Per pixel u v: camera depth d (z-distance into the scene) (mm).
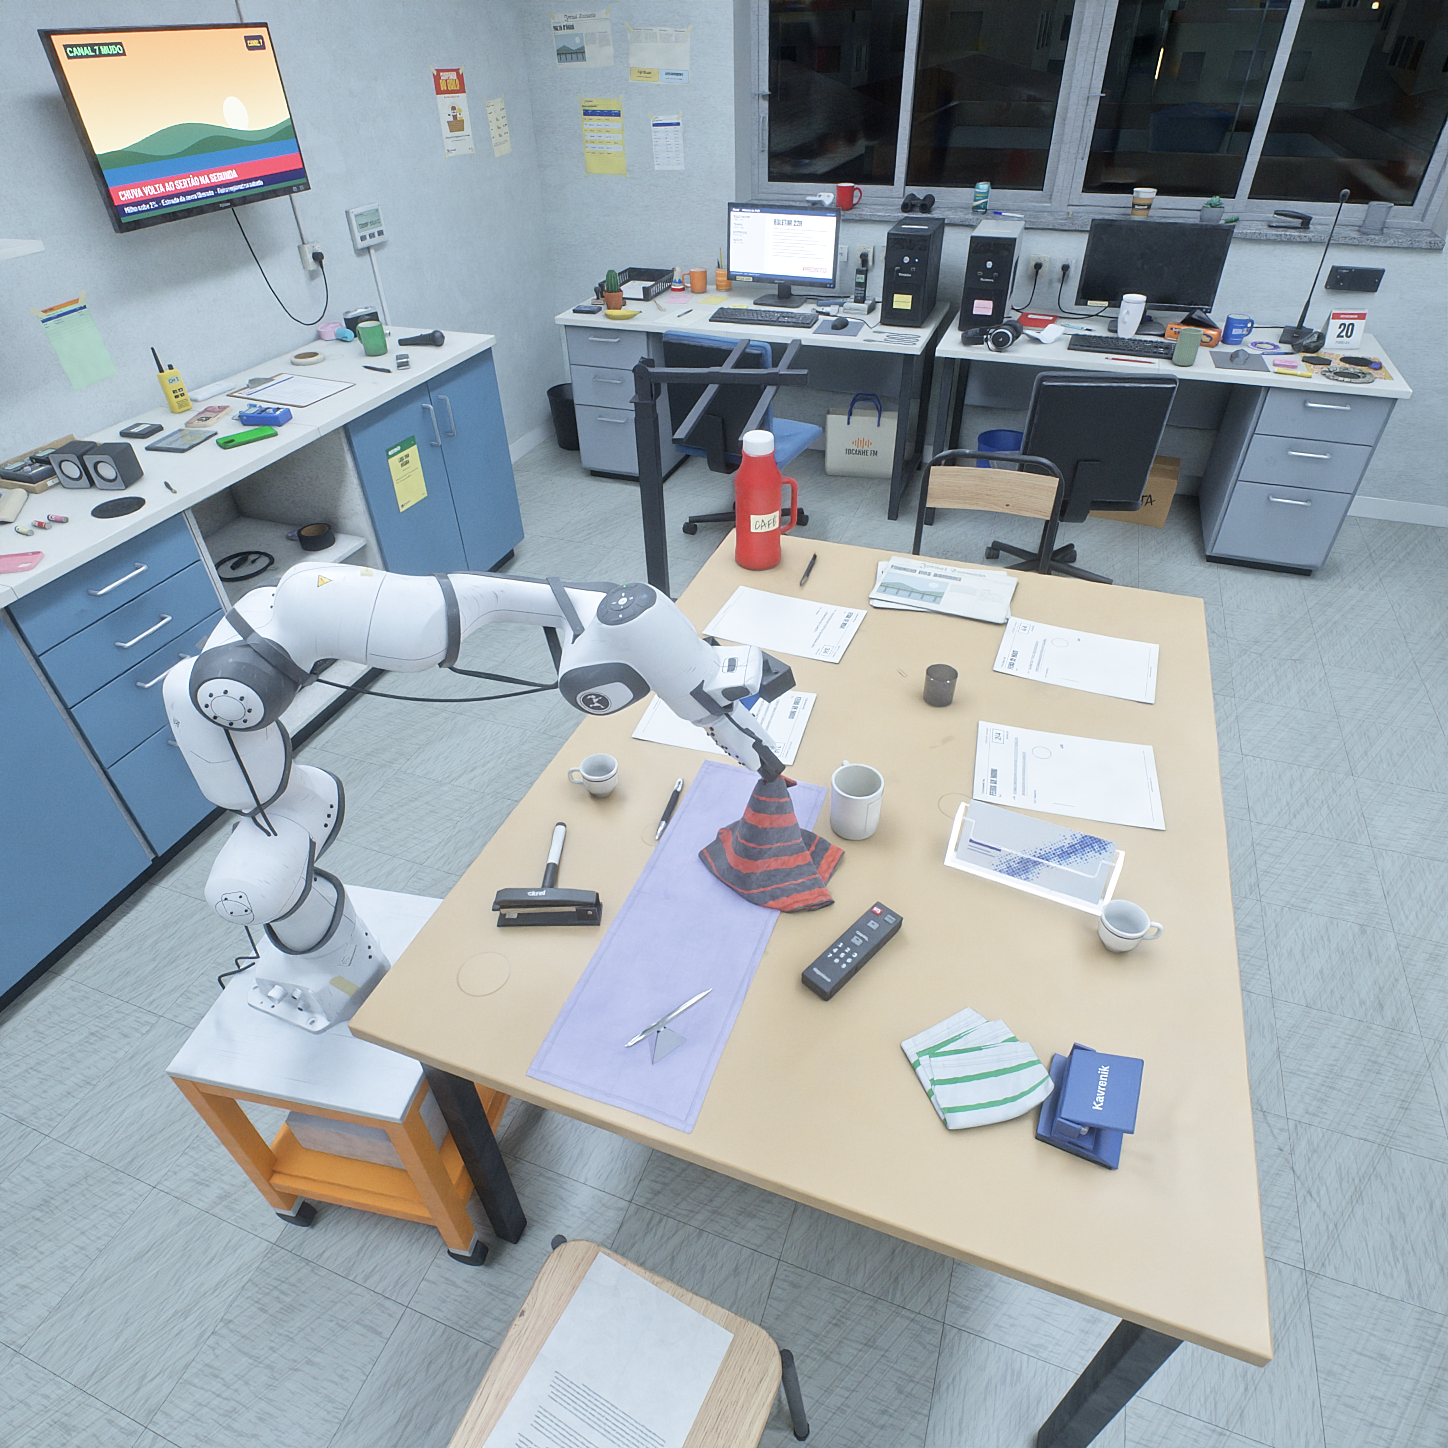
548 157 4190
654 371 2535
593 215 4279
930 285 3625
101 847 2143
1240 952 2118
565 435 4596
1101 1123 972
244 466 2285
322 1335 1534
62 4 2207
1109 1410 1166
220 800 1107
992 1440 1402
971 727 1610
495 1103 1646
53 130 2250
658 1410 1075
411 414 2874
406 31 3286
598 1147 1785
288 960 1332
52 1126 1837
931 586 1986
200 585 2259
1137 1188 977
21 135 2185
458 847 2441
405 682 3054
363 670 2934
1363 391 2996
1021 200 3856
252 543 2833
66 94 2104
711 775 1522
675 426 3384
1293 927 2171
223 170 2522
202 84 2410
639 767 1543
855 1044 1122
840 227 3935
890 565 2063
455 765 2709
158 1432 1428
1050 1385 1457
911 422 4342
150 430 2457
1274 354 3269
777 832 1282
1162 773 1504
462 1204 1512
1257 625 3225
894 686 1712
